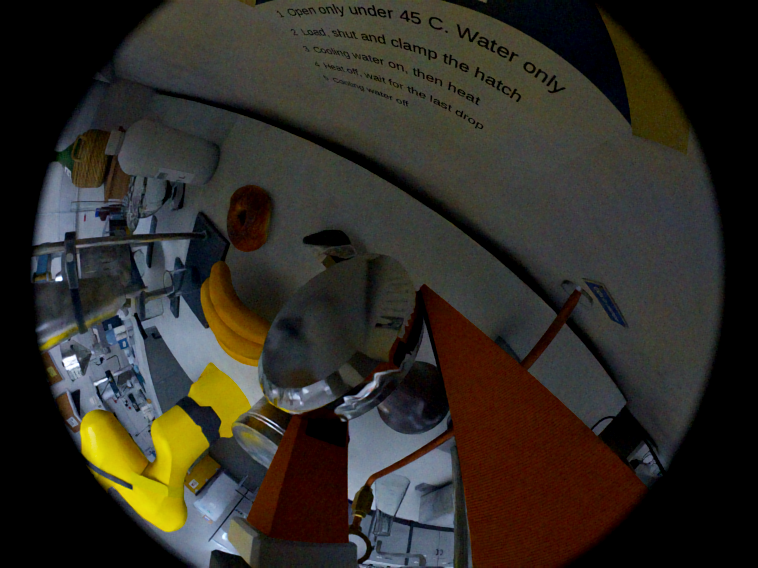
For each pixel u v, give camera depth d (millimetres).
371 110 118
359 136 189
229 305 210
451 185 175
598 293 105
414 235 241
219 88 183
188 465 154
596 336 190
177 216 325
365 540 118
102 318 100
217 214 295
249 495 2459
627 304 74
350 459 324
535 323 225
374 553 957
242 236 252
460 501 157
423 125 101
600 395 206
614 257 63
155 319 425
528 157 66
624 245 50
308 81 106
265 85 136
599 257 77
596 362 206
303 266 273
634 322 74
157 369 718
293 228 268
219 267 246
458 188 170
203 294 233
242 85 150
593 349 264
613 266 69
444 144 111
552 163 57
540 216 105
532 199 96
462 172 134
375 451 307
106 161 223
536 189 84
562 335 218
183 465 142
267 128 254
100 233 440
